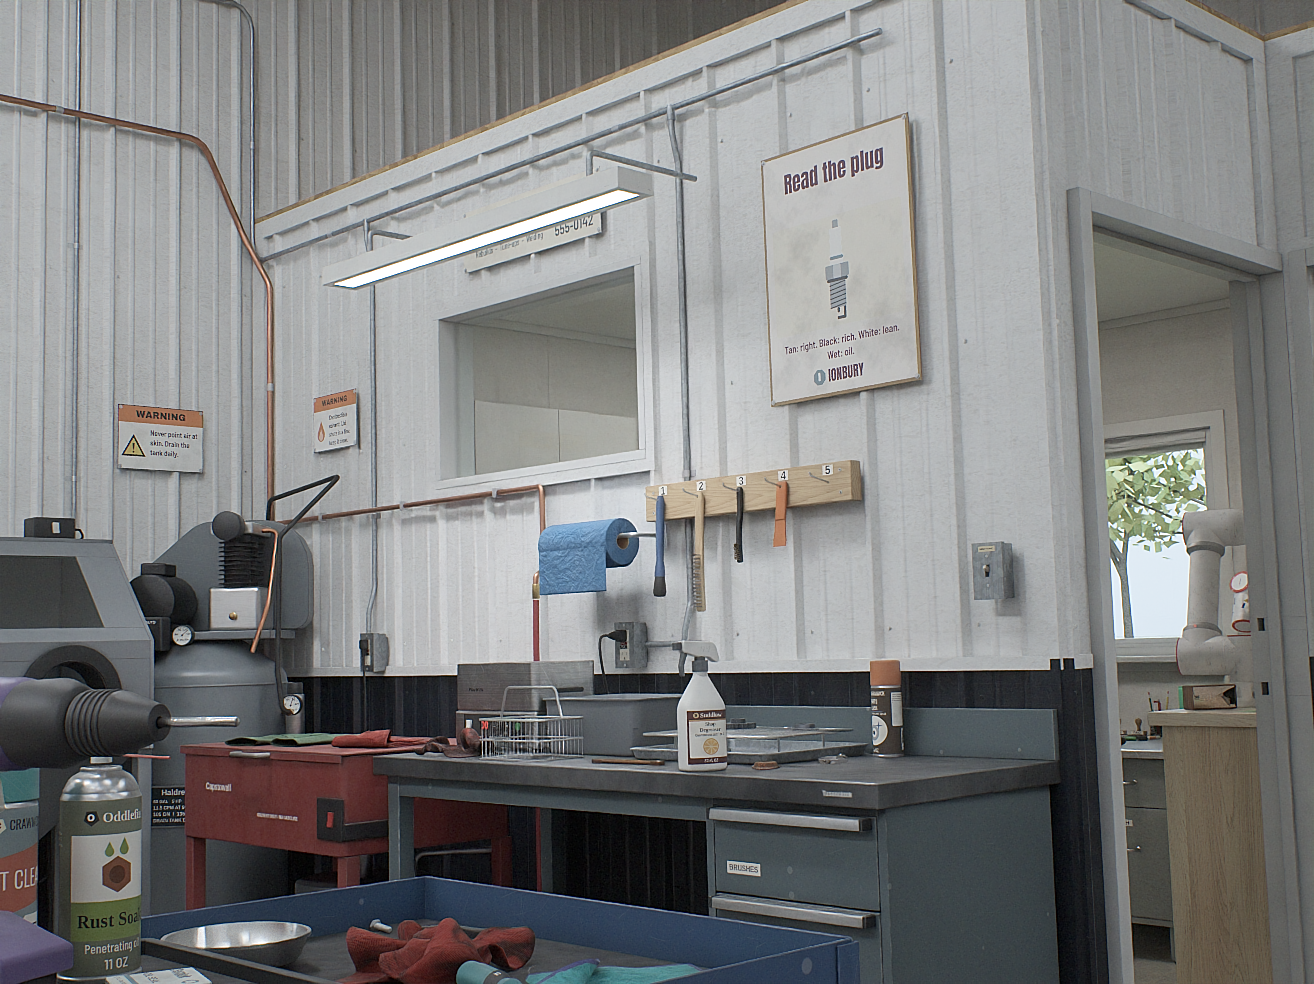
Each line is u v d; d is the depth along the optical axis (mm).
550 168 4432
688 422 3984
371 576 4961
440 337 4739
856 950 1544
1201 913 4467
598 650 4162
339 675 5026
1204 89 3876
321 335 5243
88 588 4514
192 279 5404
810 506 3686
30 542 4533
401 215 4945
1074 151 3396
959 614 3350
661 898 3945
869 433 3555
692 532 3959
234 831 4207
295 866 5193
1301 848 3906
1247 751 4394
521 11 6541
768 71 3805
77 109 5160
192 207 5429
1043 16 3350
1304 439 3945
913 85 3532
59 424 5036
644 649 4019
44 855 4881
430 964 1593
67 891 1293
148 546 5206
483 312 4652
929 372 3461
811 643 3663
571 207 3709
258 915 1880
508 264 4546
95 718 1026
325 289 5240
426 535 4760
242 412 5489
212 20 5548
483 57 6382
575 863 4210
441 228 4017
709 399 3940
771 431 3785
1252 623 4025
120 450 5148
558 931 1856
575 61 6727
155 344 5287
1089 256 3370
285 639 5309
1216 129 3892
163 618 4732
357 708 4967
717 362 3905
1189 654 4837
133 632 4471
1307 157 4008
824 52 3682
